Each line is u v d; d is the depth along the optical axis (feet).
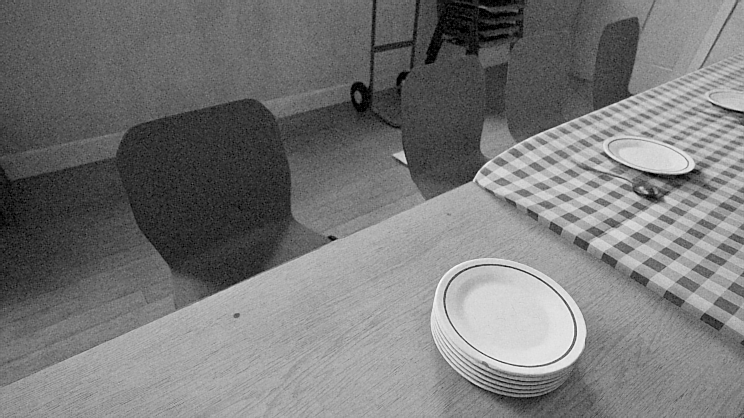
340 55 9.035
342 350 1.646
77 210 6.066
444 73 4.228
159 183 2.977
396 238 2.204
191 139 3.041
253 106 3.257
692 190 2.687
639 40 10.209
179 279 3.157
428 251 2.131
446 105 4.381
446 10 8.934
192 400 1.465
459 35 9.281
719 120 3.597
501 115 9.396
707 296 1.894
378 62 9.749
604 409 1.499
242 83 8.042
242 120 3.239
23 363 4.129
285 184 3.638
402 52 10.030
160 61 7.014
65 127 6.695
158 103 7.326
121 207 6.162
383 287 1.921
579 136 3.185
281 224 3.690
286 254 3.429
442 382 1.554
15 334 4.386
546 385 1.441
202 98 7.733
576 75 11.653
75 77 6.442
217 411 1.437
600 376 1.603
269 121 3.376
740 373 1.643
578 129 3.263
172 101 7.447
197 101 7.707
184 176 3.079
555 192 2.582
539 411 1.482
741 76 4.509
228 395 1.484
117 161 2.771
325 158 7.552
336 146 7.933
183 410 1.437
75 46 6.254
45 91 6.315
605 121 3.413
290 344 1.659
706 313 1.805
